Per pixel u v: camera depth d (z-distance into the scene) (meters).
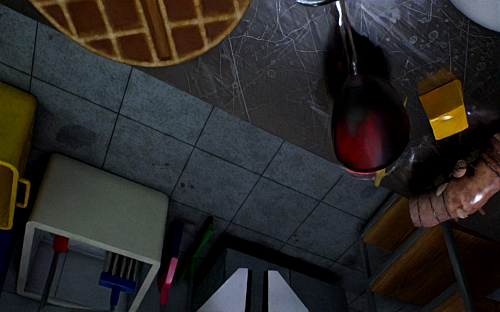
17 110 1.379
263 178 1.718
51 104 1.476
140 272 1.832
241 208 1.843
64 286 1.855
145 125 1.537
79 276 1.908
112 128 1.547
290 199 1.803
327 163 1.661
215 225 1.923
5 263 1.585
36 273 1.825
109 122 1.528
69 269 1.901
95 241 1.525
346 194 1.781
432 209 0.431
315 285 2.021
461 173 0.409
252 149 1.613
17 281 1.708
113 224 1.591
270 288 0.174
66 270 1.893
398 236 1.856
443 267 1.639
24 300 1.797
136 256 1.587
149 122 1.528
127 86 1.425
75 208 1.547
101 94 1.448
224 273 1.824
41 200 1.500
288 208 1.842
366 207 1.836
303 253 2.066
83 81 1.413
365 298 2.350
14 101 1.392
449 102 0.363
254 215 1.875
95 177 1.650
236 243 1.999
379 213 1.804
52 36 1.304
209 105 1.477
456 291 1.337
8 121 1.341
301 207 1.838
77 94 1.448
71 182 1.590
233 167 1.678
